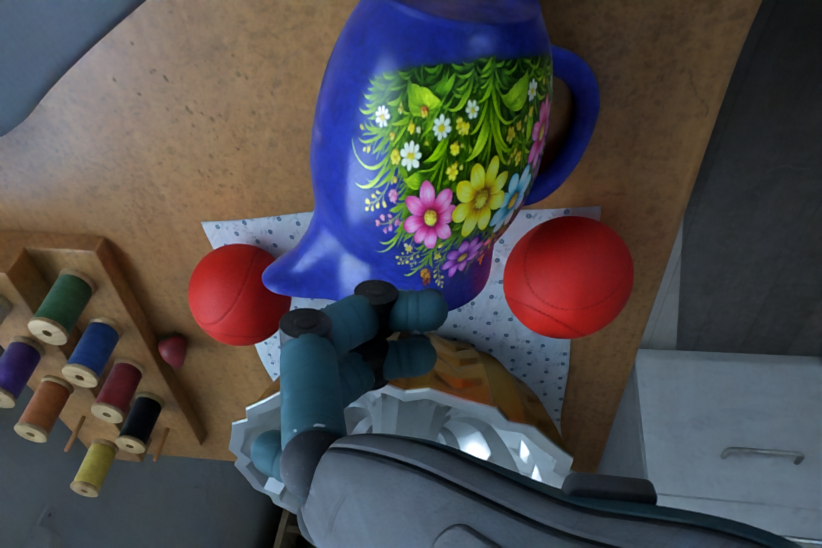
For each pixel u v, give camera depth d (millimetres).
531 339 440
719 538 87
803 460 1226
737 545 85
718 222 1185
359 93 230
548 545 96
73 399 555
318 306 453
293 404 136
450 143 226
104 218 424
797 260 1220
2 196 426
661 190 329
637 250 363
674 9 261
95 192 407
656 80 285
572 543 94
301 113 332
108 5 122
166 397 575
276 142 350
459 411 506
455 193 238
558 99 301
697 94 287
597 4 265
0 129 123
